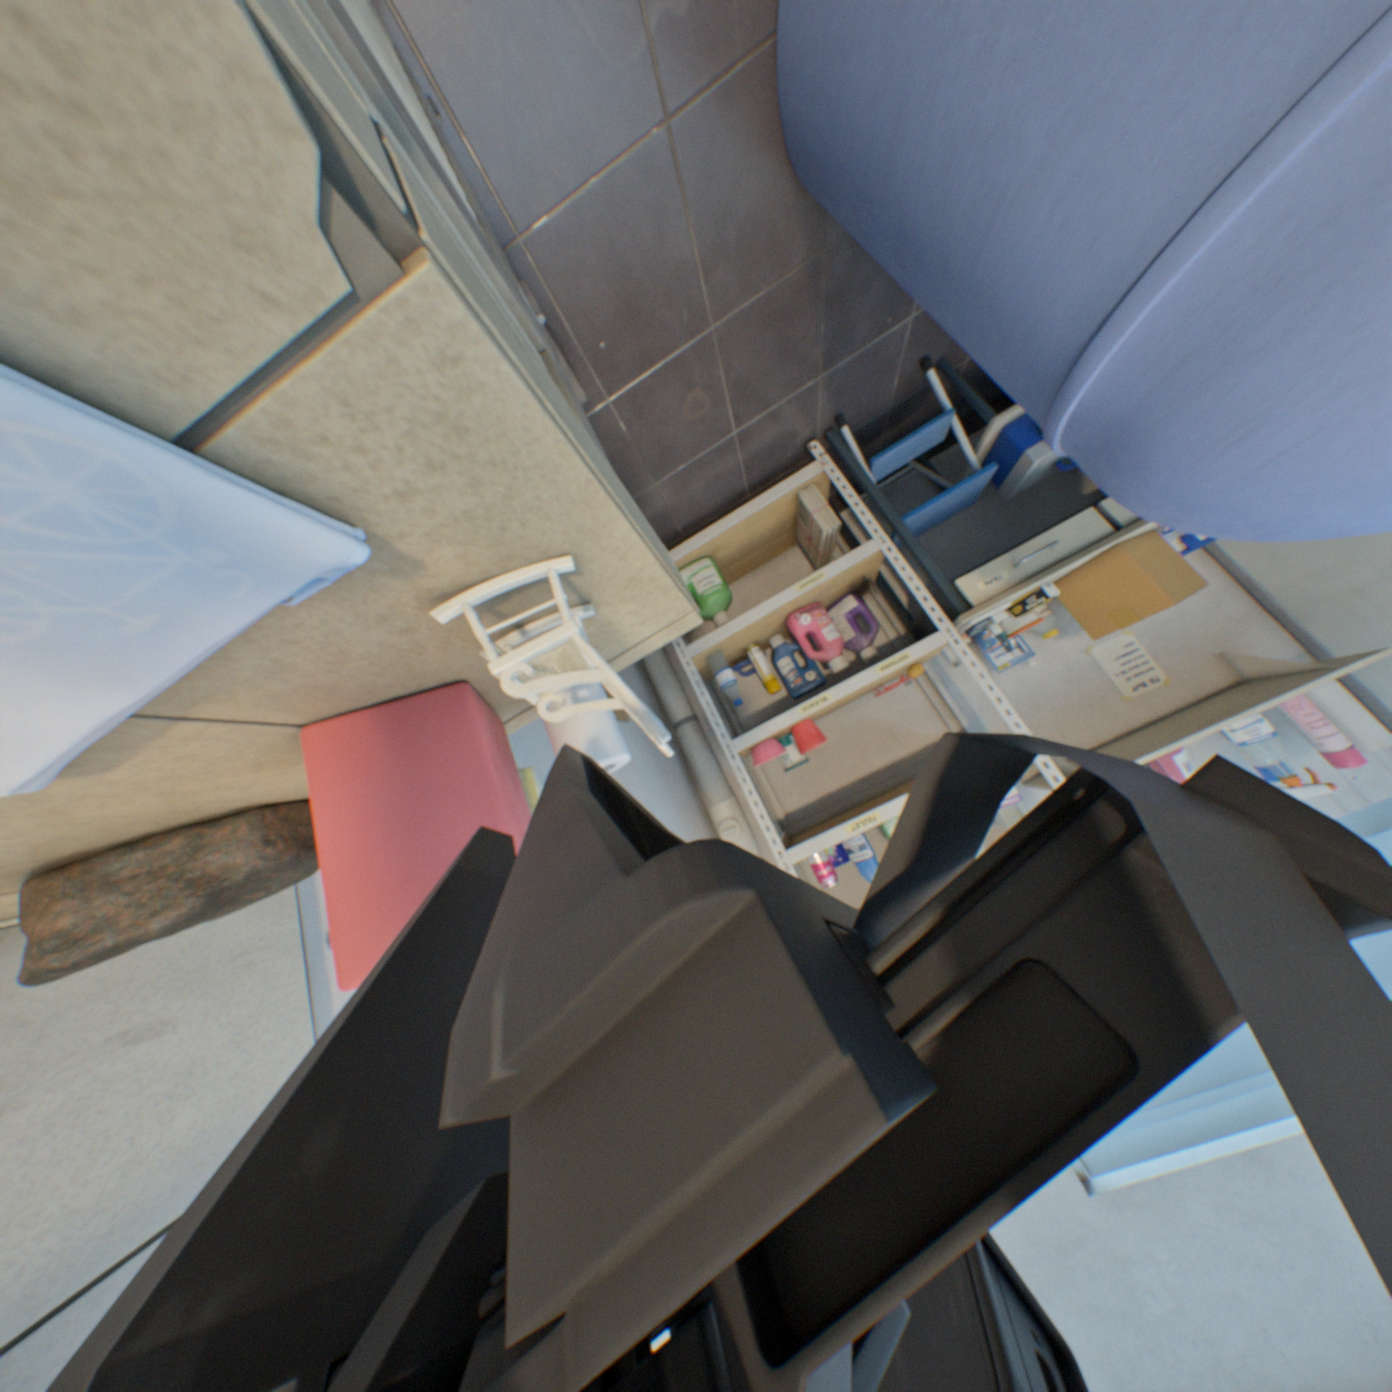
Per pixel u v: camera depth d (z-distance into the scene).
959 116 0.419
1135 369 0.380
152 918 0.196
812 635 1.373
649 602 0.231
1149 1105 1.137
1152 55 0.308
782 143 0.672
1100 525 1.048
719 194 0.693
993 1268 0.074
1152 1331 1.046
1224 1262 1.036
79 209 0.058
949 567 1.536
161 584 0.097
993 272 0.454
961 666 1.461
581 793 0.063
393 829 0.178
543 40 0.494
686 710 1.562
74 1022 0.227
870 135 0.510
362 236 0.073
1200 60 0.292
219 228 0.065
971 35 0.389
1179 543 1.222
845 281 0.923
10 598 0.087
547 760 0.776
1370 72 0.244
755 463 1.321
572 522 0.152
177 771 0.177
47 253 0.060
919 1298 0.070
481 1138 0.065
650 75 0.552
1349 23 0.249
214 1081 0.259
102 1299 0.199
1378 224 0.256
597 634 0.237
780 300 0.896
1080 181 0.360
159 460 0.079
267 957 0.307
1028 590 1.111
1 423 0.066
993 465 1.204
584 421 0.249
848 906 0.053
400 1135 0.058
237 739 0.176
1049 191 0.380
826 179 0.626
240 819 0.225
